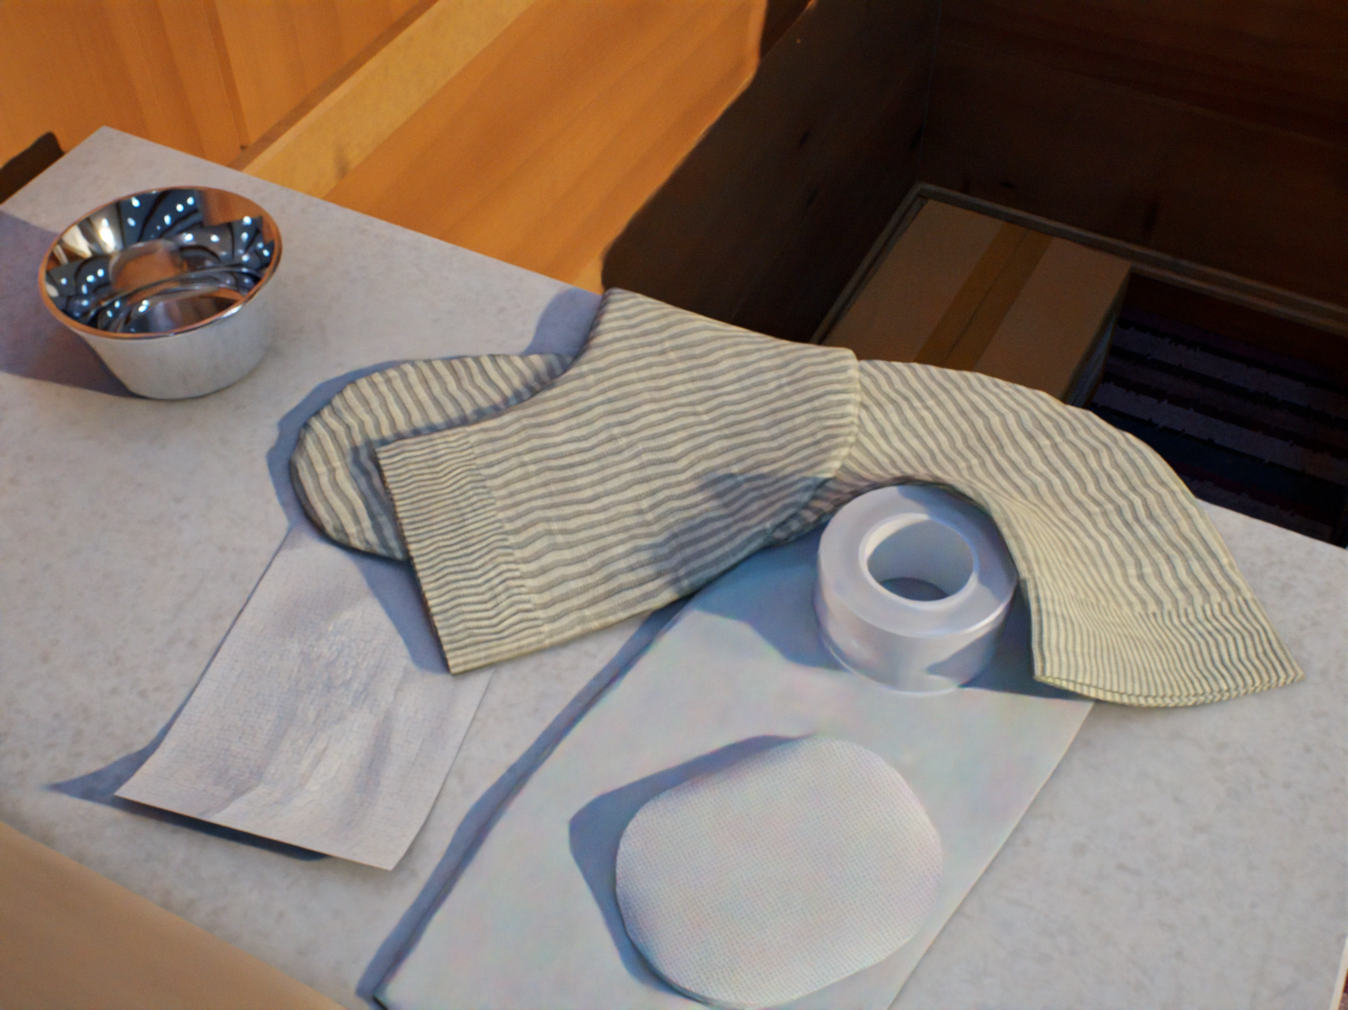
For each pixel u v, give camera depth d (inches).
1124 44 61.33
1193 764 14.42
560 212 37.92
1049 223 68.60
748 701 14.80
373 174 29.80
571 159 37.45
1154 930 13.30
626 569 15.67
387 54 28.32
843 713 14.71
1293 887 13.57
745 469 16.42
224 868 13.70
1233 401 65.43
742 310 53.90
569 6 34.64
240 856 13.78
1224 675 14.88
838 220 61.13
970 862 13.66
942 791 14.09
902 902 13.15
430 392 17.53
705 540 15.77
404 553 15.93
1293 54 58.36
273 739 14.56
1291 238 63.81
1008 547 14.53
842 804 13.75
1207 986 12.96
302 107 27.03
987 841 13.78
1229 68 59.96
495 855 13.69
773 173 51.77
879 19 56.70
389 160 30.14
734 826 13.60
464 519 16.04
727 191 48.29
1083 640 14.29
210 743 14.51
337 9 26.95
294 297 18.88
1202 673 14.87
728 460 16.57
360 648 15.29
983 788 14.11
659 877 13.31
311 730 14.64
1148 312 69.25
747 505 15.99
